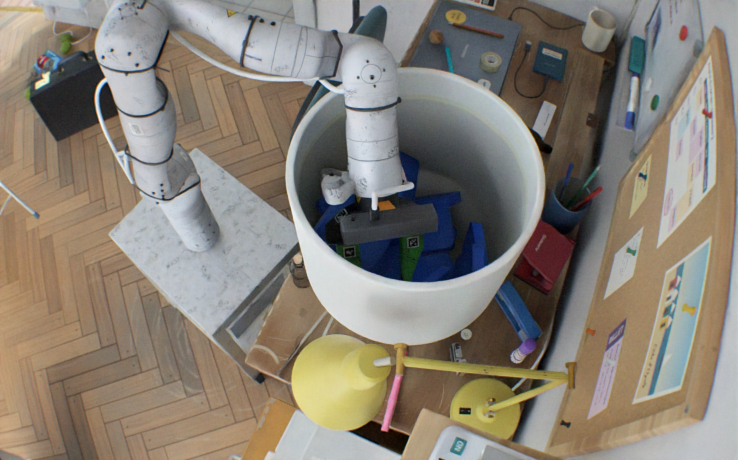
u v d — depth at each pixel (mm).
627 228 767
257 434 1082
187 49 2304
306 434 983
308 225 723
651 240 635
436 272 940
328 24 1862
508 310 1039
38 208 1980
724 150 454
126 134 829
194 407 1681
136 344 1763
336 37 697
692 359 400
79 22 2402
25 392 1669
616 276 737
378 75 671
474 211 1042
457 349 978
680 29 714
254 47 659
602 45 1302
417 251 844
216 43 680
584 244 1099
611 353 630
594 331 741
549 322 1035
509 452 499
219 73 2238
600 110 1456
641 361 522
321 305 1051
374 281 692
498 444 505
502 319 1039
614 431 500
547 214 1087
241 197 1342
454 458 498
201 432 1647
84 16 2340
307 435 983
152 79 691
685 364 409
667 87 764
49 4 2168
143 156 878
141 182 984
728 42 515
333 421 700
